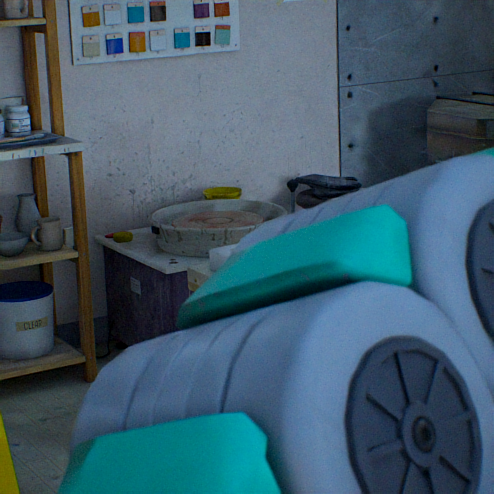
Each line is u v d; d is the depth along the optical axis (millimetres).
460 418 346
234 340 346
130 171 4798
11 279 4635
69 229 4693
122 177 4786
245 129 5020
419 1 5313
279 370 320
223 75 4925
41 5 4500
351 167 5294
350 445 317
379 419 326
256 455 310
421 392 339
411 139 5427
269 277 374
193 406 340
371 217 372
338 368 322
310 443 310
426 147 5091
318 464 310
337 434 316
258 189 5103
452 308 362
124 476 335
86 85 4643
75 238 4316
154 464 328
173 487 316
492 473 355
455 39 5447
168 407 348
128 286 4558
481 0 5480
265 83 5028
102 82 4673
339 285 358
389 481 323
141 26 4693
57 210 4677
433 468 334
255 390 323
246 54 4960
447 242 367
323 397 316
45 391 4362
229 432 315
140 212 4852
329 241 372
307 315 328
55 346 4515
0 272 4608
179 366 356
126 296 4588
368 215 374
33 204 4459
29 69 4469
